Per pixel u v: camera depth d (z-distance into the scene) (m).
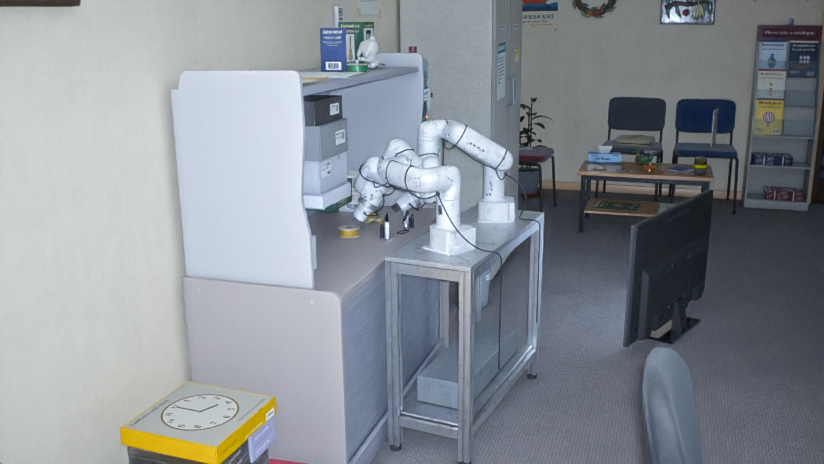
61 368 2.002
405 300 3.019
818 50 6.058
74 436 2.064
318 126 2.527
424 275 2.559
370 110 3.359
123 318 2.229
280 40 3.001
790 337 3.721
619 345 3.664
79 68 1.984
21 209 1.836
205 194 2.374
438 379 2.770
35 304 1.900
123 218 2.198
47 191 1.912
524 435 2.881
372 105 3.351
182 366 2.532
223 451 1.994
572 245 5.289
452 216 2.624
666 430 0.959
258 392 2.479
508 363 3.132
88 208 2.057
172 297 2.452
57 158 1.936
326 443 2.449
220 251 2.410
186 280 2.454
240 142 2.291
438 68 4.231
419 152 2.930
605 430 2.907
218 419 2.105
